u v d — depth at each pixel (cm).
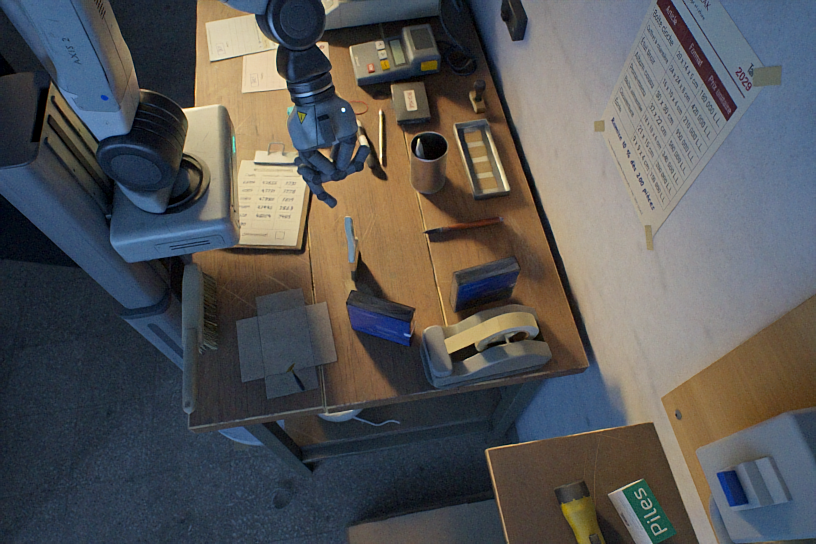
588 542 69.8
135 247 92.0
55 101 81.1
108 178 96.2
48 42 65.4
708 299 62.8
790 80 47.0
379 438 154.4
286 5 62.5
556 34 93.9
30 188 78.1
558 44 93.7
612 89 77.6
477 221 108.7
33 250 197.0
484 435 171.4
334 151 78.2
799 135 46.9
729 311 59.5
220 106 103.8
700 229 62.4
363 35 137.5
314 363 97.0
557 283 103.3
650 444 78.5
